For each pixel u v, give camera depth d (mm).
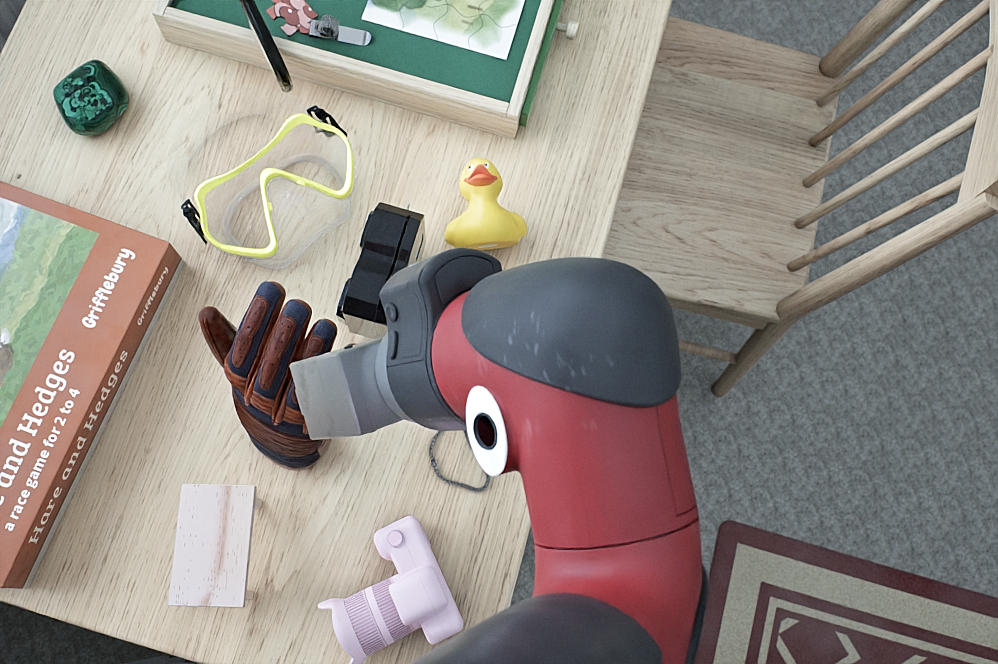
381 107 980
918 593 1593
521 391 457
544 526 463
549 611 369
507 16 962
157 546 857
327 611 847
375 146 968
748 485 1636
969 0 1911
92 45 985
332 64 936
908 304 1734
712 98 1317
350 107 978
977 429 1677
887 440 1666
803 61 1338
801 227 1264
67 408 831
